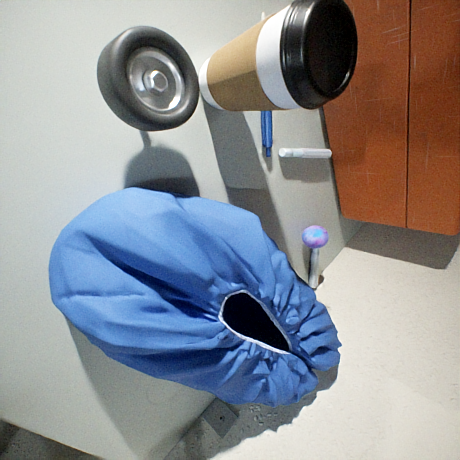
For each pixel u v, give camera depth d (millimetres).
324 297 429
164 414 300
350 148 350
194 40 215
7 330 181
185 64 170
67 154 178
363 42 263
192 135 236
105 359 235
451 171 293
